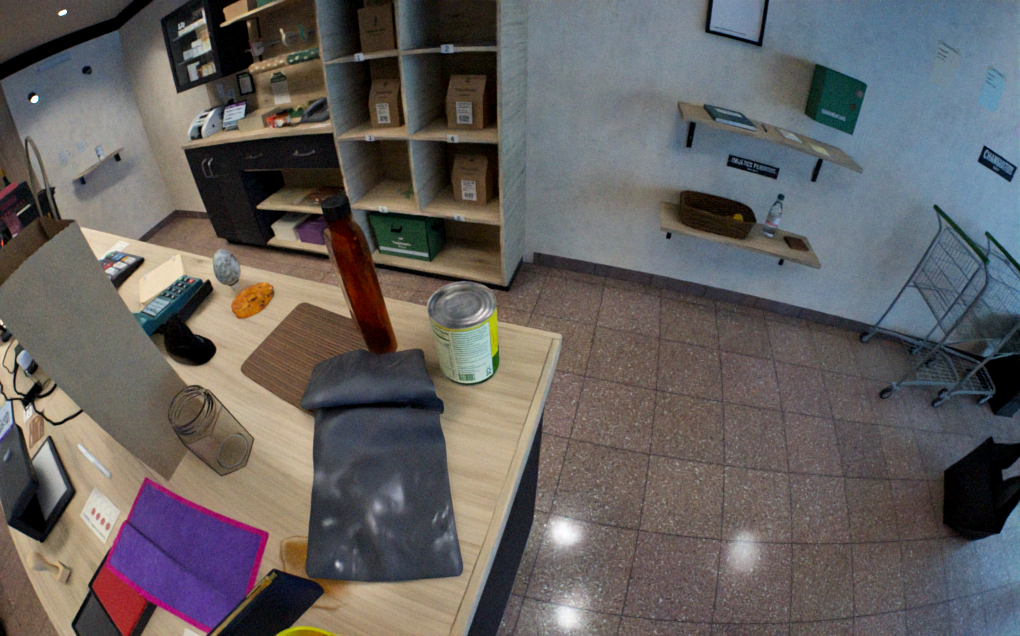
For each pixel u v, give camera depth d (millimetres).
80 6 849
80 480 280
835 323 1857
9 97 812
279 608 219
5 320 127
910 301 1570
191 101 1963
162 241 2598
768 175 1495
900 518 994
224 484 340
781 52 1117
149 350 306
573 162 1765
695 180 1642
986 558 685
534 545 1131
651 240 1927
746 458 1332
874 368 1625
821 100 1089
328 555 293
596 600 982
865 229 1454
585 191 1851
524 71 1472
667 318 1920
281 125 1637
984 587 594
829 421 1415
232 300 580
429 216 1927
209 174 1954
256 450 381
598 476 1319
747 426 1441
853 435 1342
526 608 967
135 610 186
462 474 386
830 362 1677
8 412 298
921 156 1094
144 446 294
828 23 946
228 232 2301
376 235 2044
